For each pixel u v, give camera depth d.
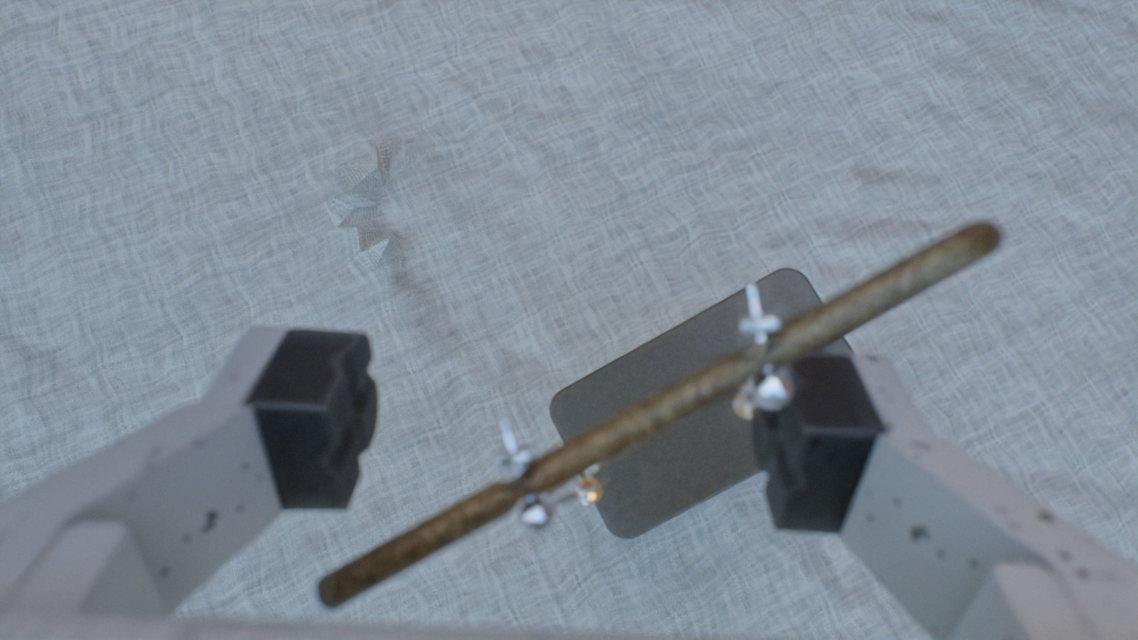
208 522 0.080
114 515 0.069
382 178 0.279
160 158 0.282
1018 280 0.294
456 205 0.285
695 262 0.285
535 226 0.284
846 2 0.331
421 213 0.283
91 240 0.269
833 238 0.294
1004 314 0.289
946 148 0.311
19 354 0.255
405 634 0.050
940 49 0.327
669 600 0.246
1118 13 0.341
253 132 0.288
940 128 0.314
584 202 0.288
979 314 0.288
